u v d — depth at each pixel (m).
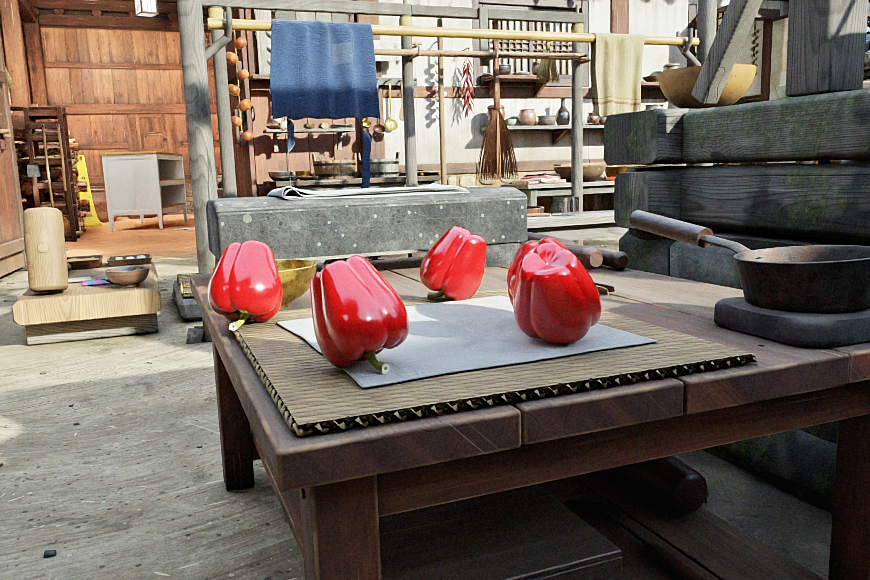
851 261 0.724
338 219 1.268
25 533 1.280
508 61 6.260
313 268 1.035
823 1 1.224
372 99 2.808
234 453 1.412
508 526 0.834
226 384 1.388
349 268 0.645
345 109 2.765
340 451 0.524
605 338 0.750
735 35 1.453
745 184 1.401
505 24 6.213
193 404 1.971
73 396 2.080
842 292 0.736
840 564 0.855
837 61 1.236
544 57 4.181
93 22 10.944
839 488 0.847
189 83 2.546
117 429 1.795
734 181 1.426
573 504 1.072
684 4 6.781
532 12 4.206
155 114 11.468
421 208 1.321
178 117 11.615
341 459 0.525
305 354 0.733
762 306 0.787
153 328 2.868
